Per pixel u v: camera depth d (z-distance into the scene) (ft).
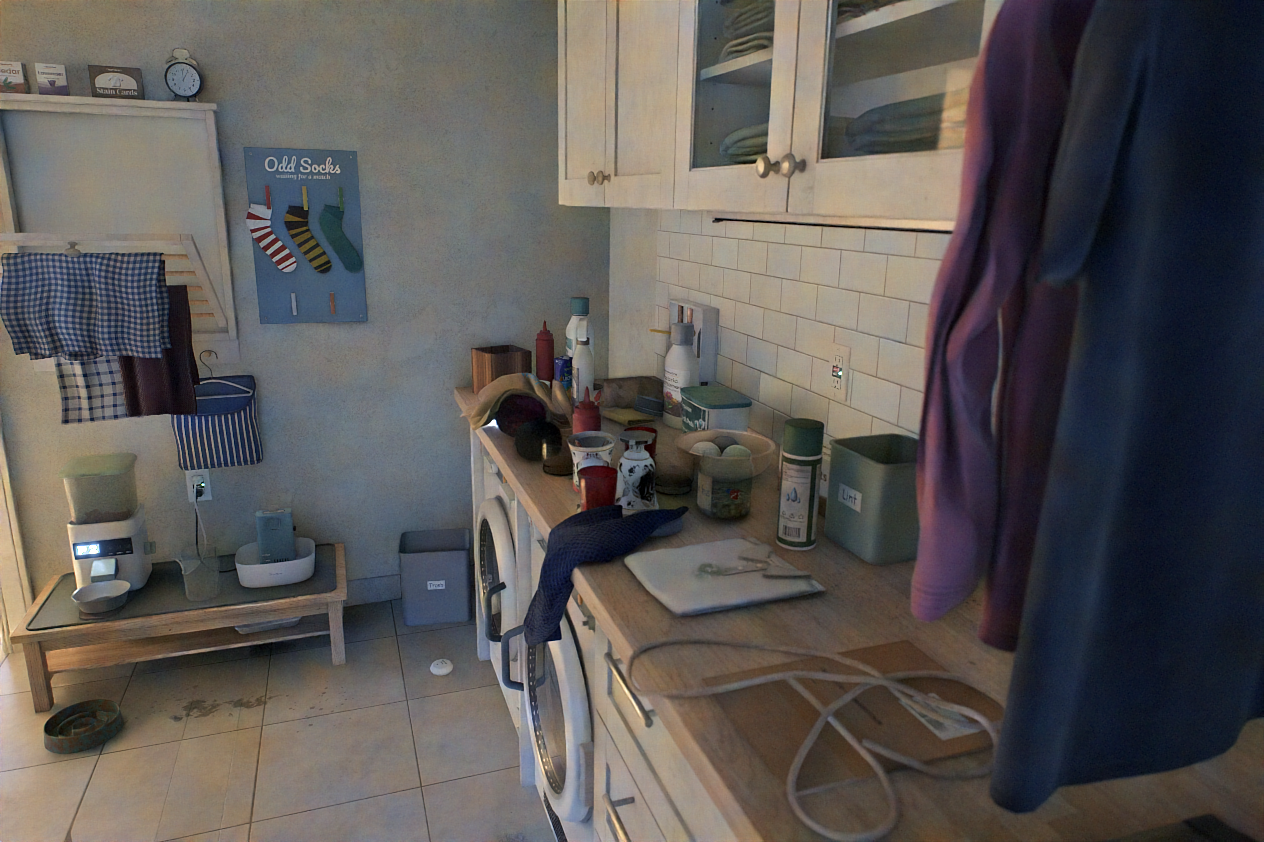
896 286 5.006
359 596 10.109
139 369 7.821
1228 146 1.928
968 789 2.674
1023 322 2.276
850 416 5.551
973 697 3.151
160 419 8.912
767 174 4.129
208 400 8.947
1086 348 1.925
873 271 5.207
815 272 5.830
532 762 7.002
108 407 8.094
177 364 7.955
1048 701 2.164
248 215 8.644
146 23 8.022
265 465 9.393
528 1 9.138
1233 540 2.245
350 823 6.595
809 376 5.999
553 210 9.792
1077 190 1.823
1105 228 1.871
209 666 8.751
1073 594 2.099
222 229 8.503
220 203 8.440
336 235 8.967
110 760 7.279
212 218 8.581
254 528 9.521
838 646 3.527
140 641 8.544
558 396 6.929
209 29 8.206
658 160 5.720
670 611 3.802
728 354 7.213
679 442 5.735
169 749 7.433
